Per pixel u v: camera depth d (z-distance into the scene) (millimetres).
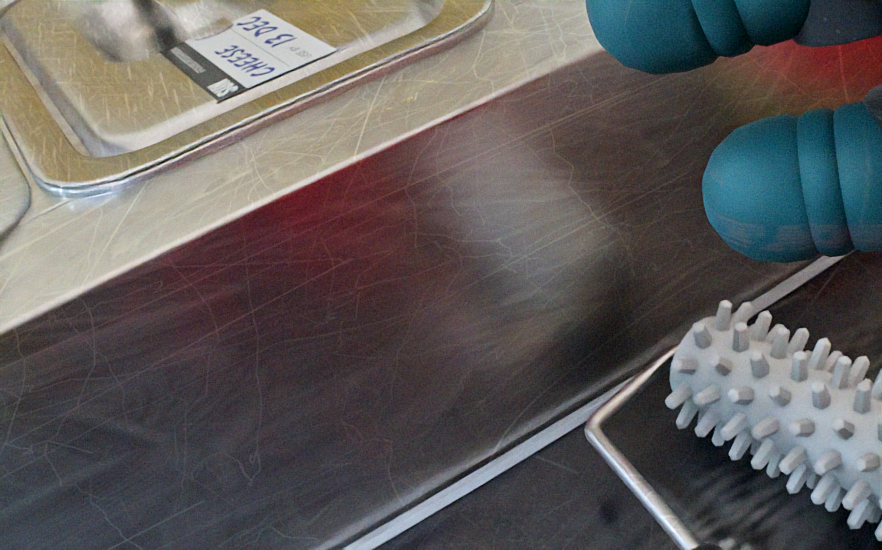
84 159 296
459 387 324
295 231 268
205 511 293
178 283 257
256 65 325
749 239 90
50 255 261
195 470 285
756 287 383
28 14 441
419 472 332
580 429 353
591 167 312
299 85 305
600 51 295
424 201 286
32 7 449
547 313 330
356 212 276
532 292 322
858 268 390
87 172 288
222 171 278
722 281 371
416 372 312
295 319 280
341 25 339
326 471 311
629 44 89
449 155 283
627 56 91
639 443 342
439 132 278
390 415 314
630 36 88
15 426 250
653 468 332
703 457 331
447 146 281
